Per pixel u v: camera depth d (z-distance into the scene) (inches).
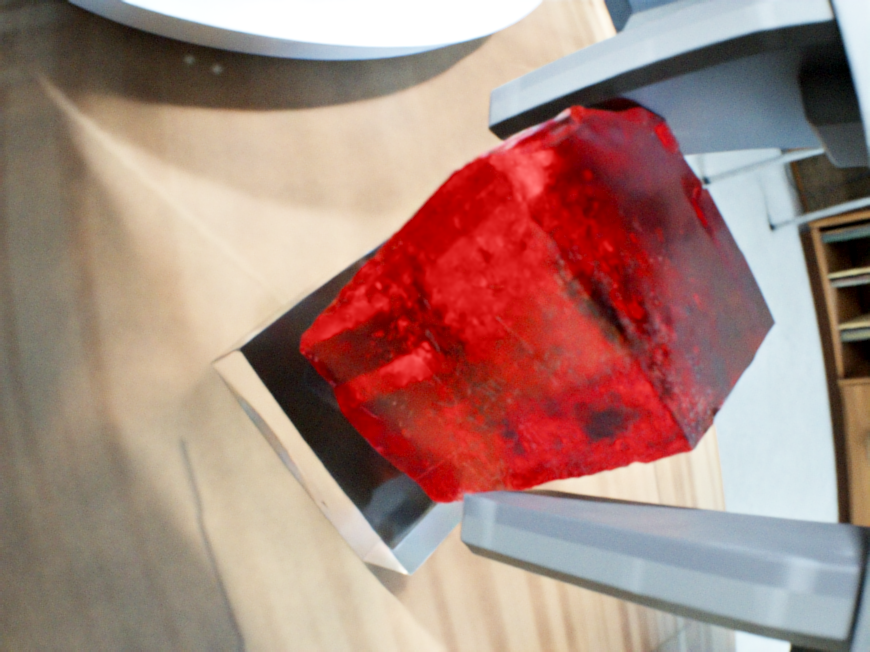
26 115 3.38
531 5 5.62
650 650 7.31
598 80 2.95
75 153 3.68
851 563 1.98
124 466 3.95
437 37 4.85
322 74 4.94
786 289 74.88
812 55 2.12
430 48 5.14
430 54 5.65
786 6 2.03
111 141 3.85
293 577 4.69
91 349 3.82
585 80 3.02
